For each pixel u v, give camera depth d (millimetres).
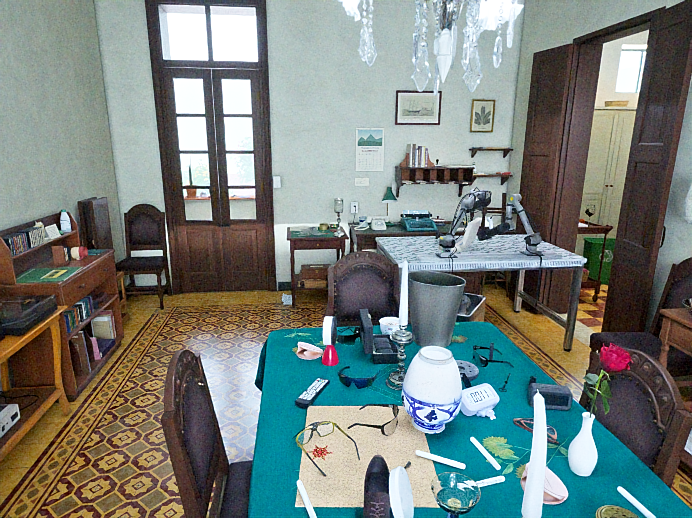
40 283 2760
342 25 4557
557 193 4195
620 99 6359
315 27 4535
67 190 3679
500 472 1281
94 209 3733
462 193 5120
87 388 3142
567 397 1555
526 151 4469
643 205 3035
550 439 1392
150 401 2986
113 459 2448
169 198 4784
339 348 2033
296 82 4645
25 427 2396
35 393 2707
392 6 4561
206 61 4507
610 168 6065
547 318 4394
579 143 4098
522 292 4447
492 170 5090
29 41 3202
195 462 1373
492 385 1732
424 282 2151
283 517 1126
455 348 2036
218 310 4570
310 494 1195
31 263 3098
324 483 1233
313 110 4730
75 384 2986
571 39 3924
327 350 1874
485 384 1593
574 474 1275
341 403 1610
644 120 3056
